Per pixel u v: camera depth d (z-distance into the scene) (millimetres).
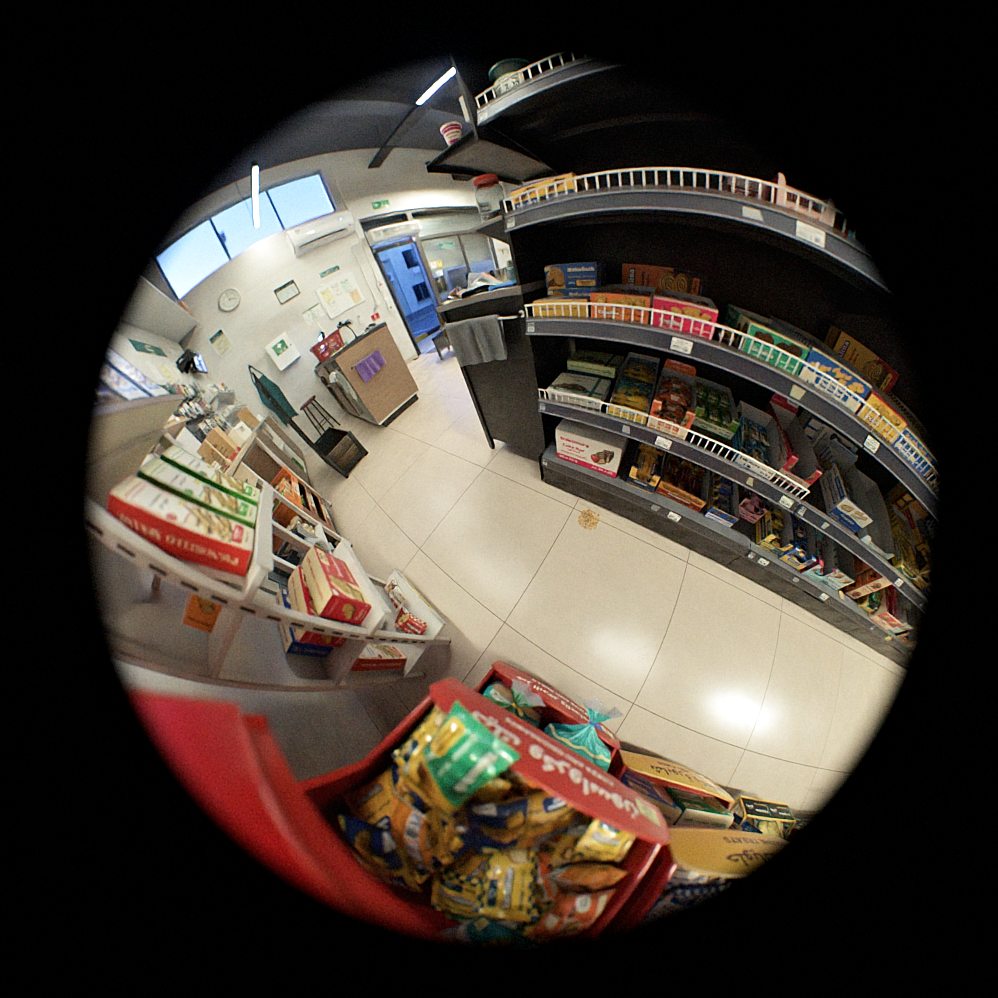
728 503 611
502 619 797
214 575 126
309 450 2543
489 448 1379
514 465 1244
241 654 175
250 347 1221
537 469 1189
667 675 524
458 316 692
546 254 476
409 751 185
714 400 518
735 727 301
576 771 169
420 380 2557
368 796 123
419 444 1618
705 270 319
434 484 1311
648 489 740
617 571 796
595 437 750
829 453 246
